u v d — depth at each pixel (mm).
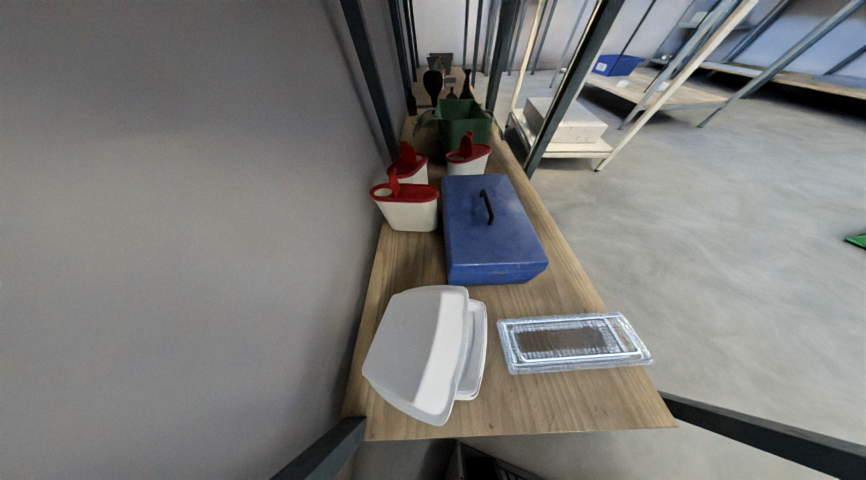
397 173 536
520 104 1967
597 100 2010
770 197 952
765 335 555
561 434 433
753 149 1272
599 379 360
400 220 550
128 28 144
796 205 911
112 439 127
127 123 141
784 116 1637
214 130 196
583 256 744
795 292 637
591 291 473
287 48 304
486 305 455
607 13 442
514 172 827
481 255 369
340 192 439
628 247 768
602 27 462
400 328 310
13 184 102
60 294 112
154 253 150
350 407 340
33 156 107
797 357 520
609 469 399
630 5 2496
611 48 2874
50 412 108
